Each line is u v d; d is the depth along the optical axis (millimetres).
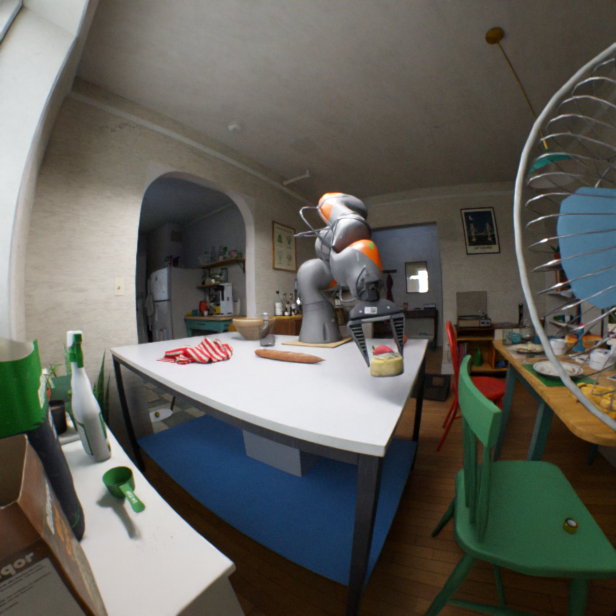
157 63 857
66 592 55
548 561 206
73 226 926
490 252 2566
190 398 593
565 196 1496
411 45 863
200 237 3905
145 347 1150
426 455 1295
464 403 431
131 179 1225
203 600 130
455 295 2861
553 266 1715
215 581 143
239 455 1125
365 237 842
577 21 411
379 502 741
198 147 1679
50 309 828
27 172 431
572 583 182
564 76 712
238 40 842
